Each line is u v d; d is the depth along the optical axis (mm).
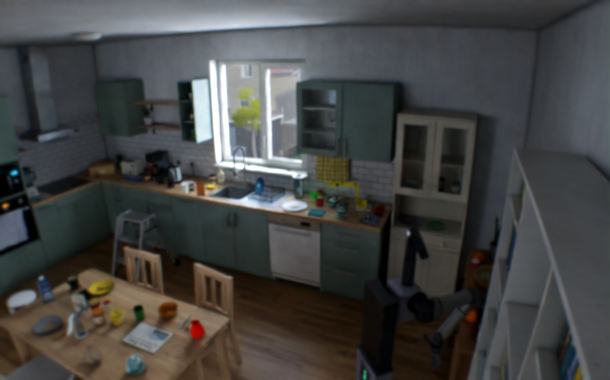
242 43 4144
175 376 2020
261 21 3281
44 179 4613
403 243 3696
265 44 4046
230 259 4363
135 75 4879
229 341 3322
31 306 2476
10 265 3752
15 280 3816
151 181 4775
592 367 438
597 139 1407
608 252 726
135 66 4834
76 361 2024
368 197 4133
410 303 1906
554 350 756
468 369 2170
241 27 3901
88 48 4966
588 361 449
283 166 4568
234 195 4613
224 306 2888
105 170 4996
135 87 4759
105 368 1999
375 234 3563
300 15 2836
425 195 3469
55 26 2476
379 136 3535
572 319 536
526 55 3143
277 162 4557
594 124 1460
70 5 1674
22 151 4109
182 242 4595
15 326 2255
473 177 3651
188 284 4171
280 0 2028
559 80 2188
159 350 2182
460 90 3456
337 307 3835
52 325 2299
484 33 3222
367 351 2077
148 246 4576
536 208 972
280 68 4179
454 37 3331
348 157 3715
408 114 3302
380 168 3983
